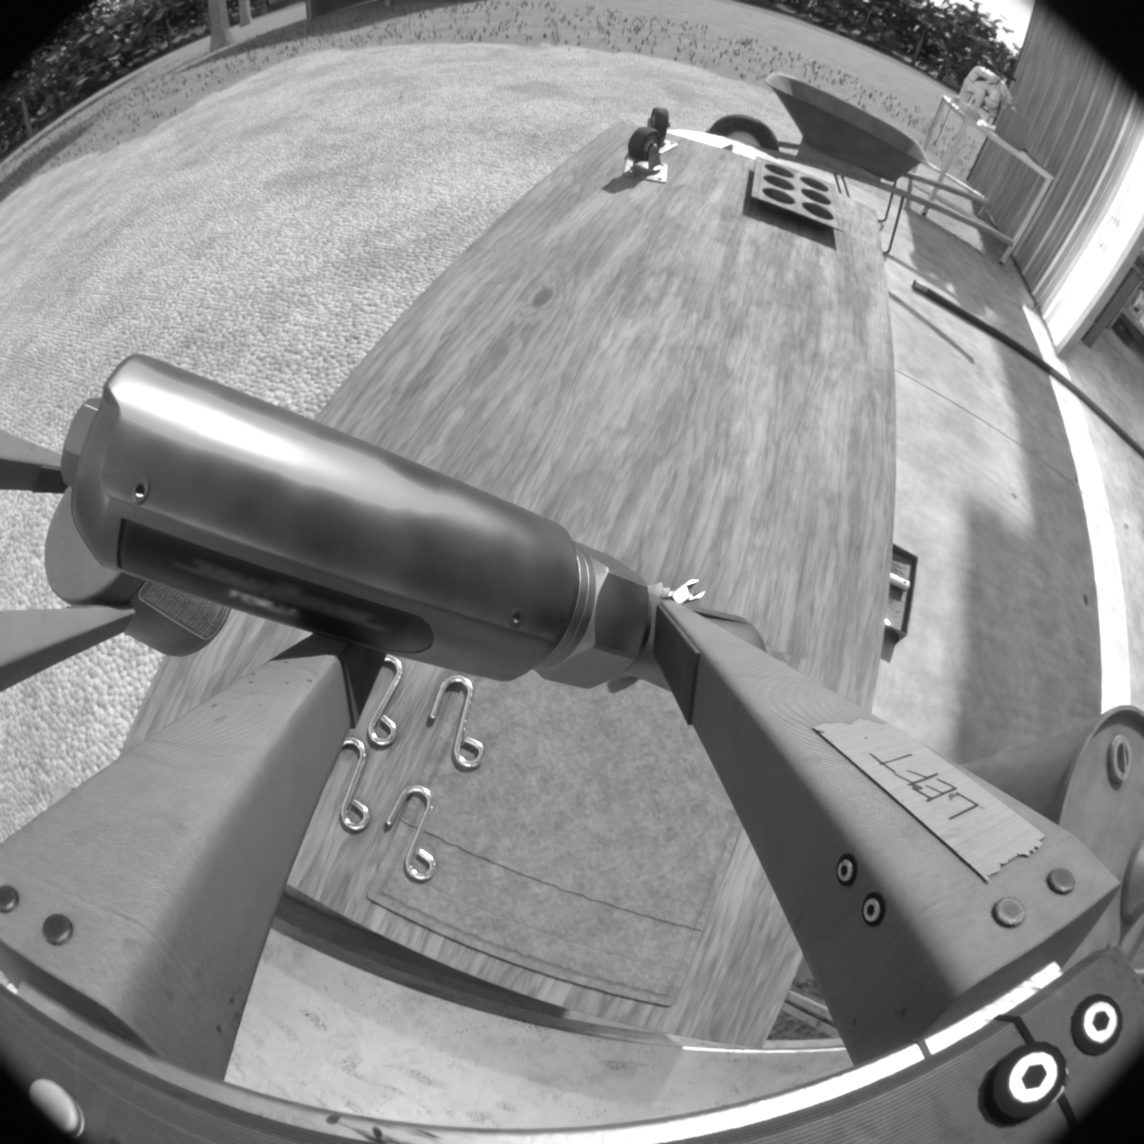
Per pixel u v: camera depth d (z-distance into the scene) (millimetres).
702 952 381
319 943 481
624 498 553
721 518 553
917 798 60
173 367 89
